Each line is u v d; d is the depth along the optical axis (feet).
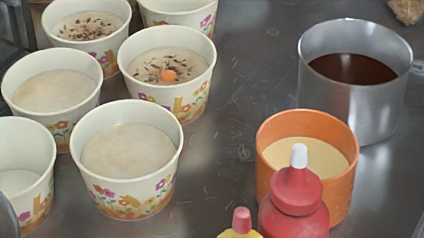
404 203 2.546
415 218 2.491
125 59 3.018
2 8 3.744
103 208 2.568
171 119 2.634
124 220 2.572
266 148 2.613
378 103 2.639
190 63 3.030
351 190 2.440
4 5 3.766
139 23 3.547
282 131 2.622
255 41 3.364
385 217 2.503
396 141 2.789
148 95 2.835
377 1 3.554
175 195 2.651
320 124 2.585
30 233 2.557
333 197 2.364
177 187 2.682
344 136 2.517
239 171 2.722
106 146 2.676
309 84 2.733
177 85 2.766
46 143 2.636
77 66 3.022
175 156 2.466
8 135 2.718
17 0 2.957
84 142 2.673
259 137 2.511
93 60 2.932
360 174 2.668
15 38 3.265
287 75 3.151
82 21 3.332
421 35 3.312
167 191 2.561
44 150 2.668
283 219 2.011
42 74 3.030
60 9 3.337
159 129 2.715
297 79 3.125
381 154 2.740
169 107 2.856
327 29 2.932
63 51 3.011
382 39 2.887
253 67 3.212
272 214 2.037
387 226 2.472
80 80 2.991
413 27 3.365
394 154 2.735
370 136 2.734
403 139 2.795
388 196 2.576
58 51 3.013
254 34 3.408
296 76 3.141
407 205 2.538
